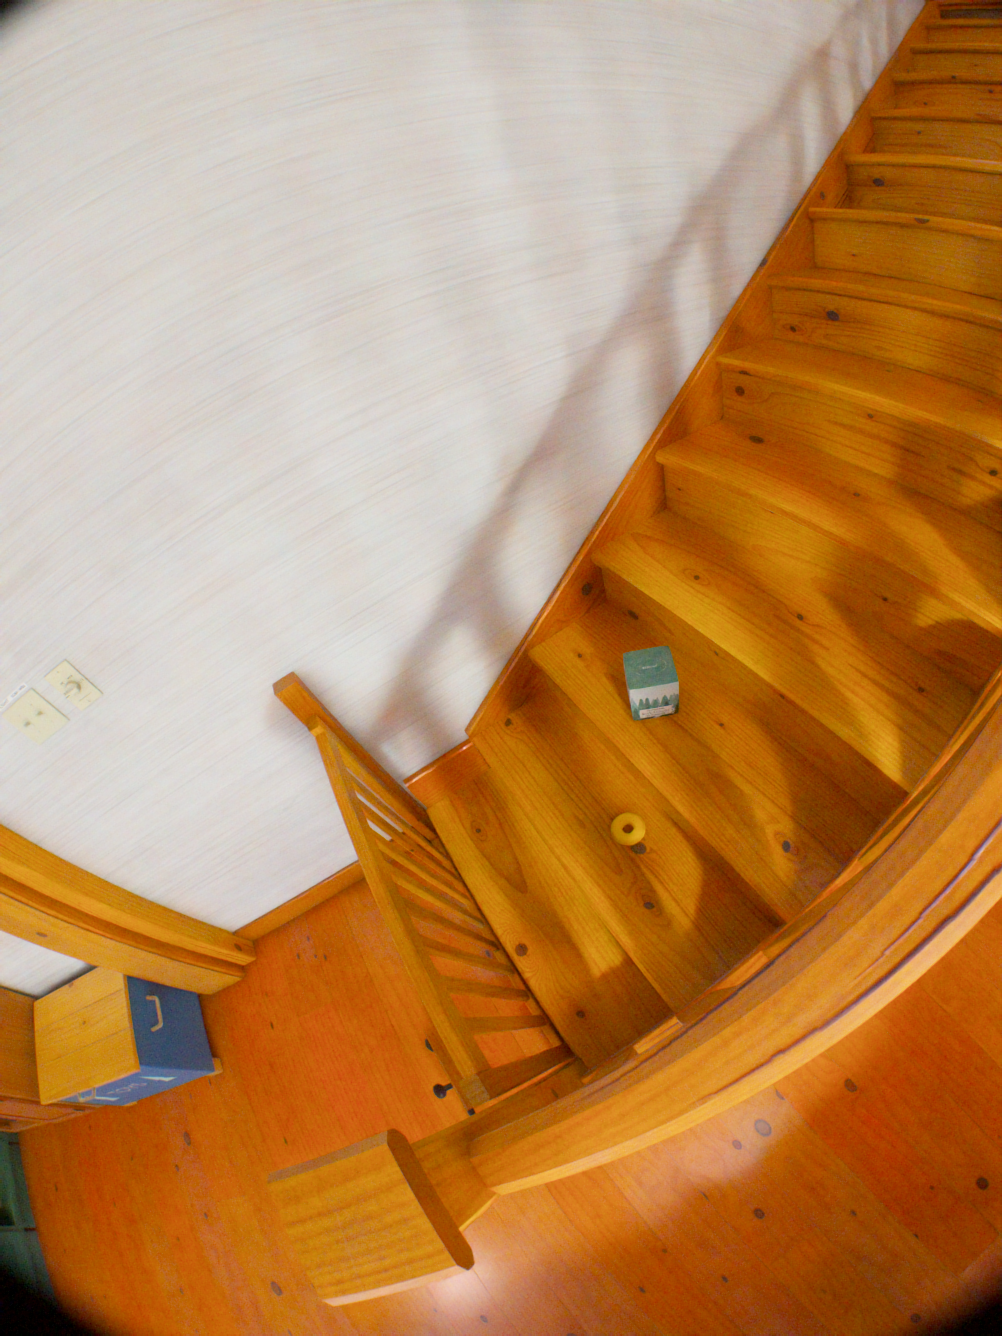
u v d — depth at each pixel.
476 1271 0.608
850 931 0.180
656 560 1.174
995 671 0.580
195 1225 0.663
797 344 1.078
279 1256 0.622
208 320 0.568
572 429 1.047
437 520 1.005
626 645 1.265
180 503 0.702
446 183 0.610
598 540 1.246
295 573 0.897
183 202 0.436
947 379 0.787
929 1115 0.618
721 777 0.948
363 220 0.592
